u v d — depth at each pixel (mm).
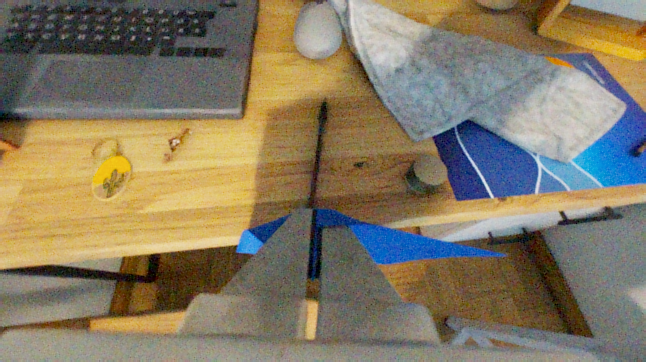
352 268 81
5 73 252
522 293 900
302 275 76
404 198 233
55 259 202
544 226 853
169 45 285
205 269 873
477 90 267
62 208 210
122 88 252
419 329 60
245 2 335
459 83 269
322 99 285
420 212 228
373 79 287
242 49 291
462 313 858
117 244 199
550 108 294
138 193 220
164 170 232
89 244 198
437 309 859
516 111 280
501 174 252
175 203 218
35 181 219
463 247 131
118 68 264
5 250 192
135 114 245
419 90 280
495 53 280
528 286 913
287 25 345
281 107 276
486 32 366
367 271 80
